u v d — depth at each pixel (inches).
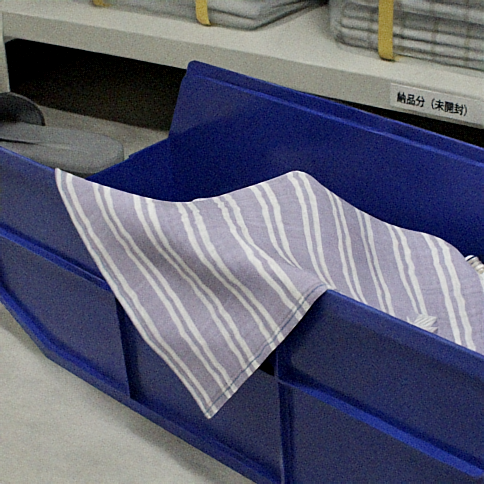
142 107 52.18
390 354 23.67
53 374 33.63
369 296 27.46
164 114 51.34
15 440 30.86
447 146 30.61
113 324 31.12
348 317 23.81
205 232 26.24
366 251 28.96
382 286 28.25
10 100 48.60
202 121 37.06
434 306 28.43
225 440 29.60
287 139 34.62
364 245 29.08
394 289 28.36
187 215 27.01
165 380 30.43
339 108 32.87
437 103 39.69
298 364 26.03
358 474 26.18
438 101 39.64
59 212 30.66
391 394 24.18
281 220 27.66
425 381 23.25
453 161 30.44
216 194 37.94
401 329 22.83
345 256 28.04
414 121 49.90
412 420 24.05
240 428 28.85
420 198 31.76
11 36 49.86
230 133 36.33
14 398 32.59
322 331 24.92
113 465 29.86
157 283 27.58
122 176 37.28
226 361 26.20
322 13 47.36
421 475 24.60
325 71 41.74
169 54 45.40
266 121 34.96
